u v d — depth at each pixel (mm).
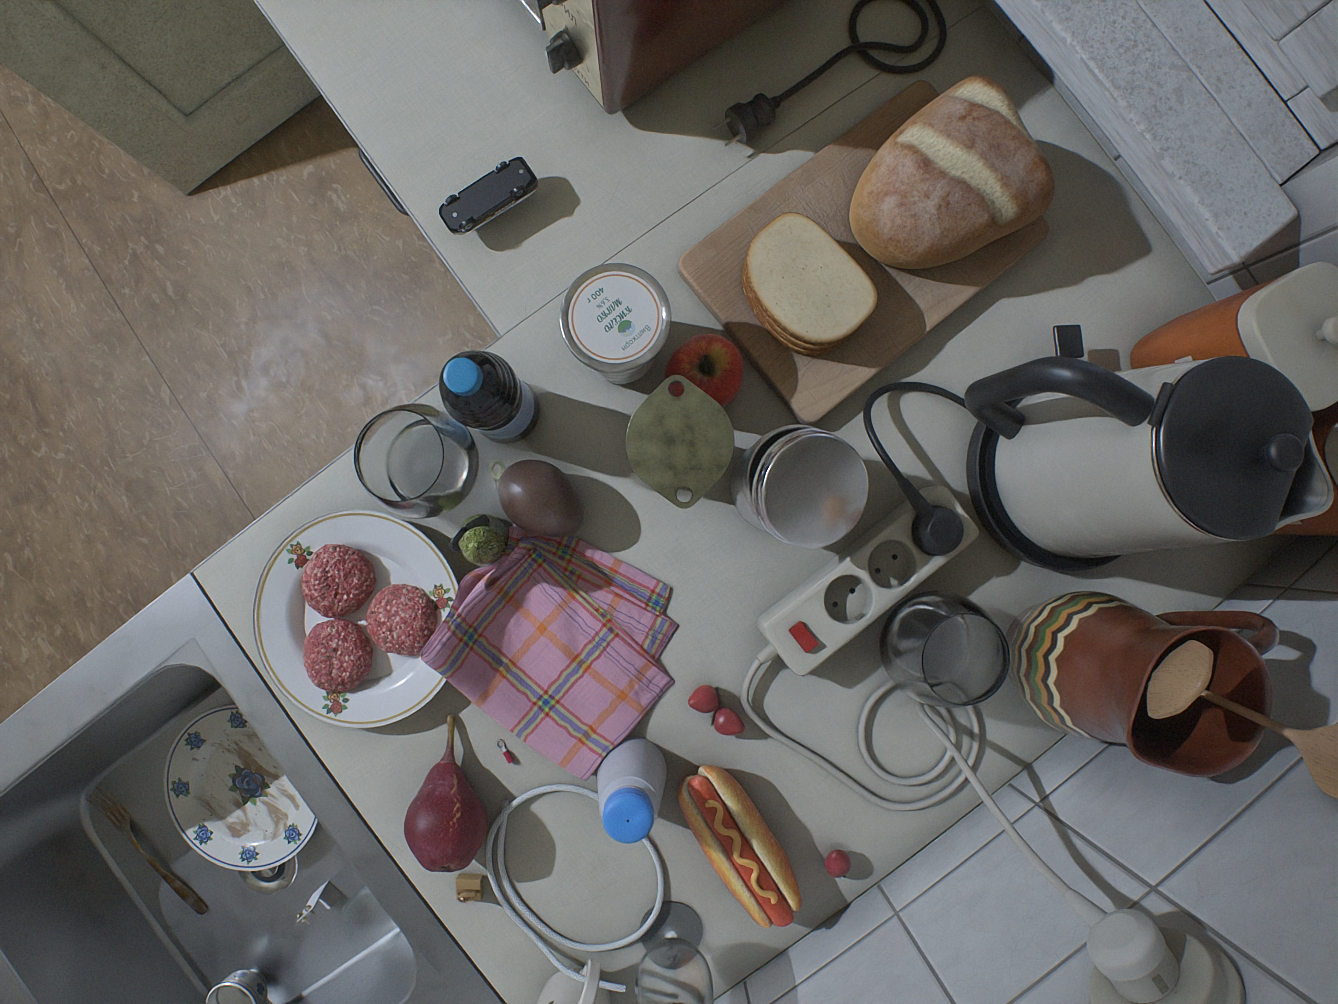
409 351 1498
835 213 630
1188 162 520
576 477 637
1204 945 362
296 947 774
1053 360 453
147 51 1171
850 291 587
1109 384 433
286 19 656
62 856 732
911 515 597
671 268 646
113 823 777
